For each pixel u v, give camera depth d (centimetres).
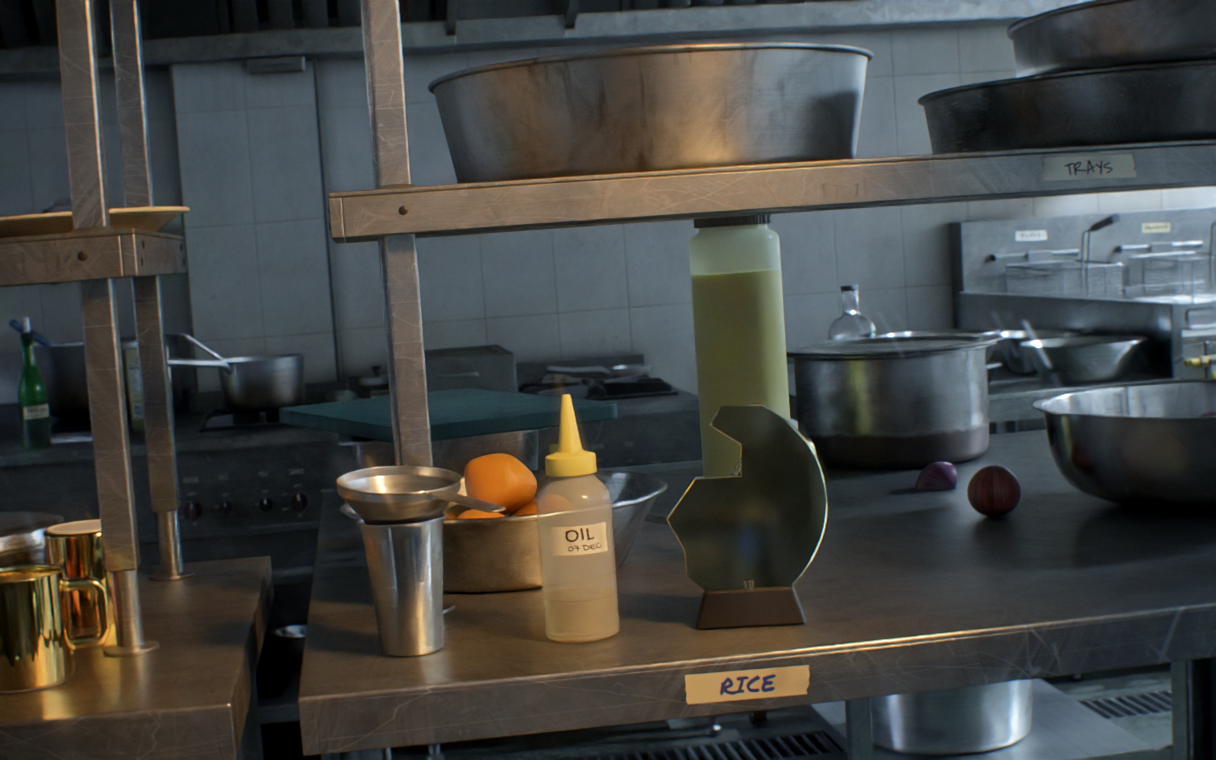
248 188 459.6
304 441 396.6
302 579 401.0
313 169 461.3
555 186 153.4
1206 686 260.1
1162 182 160.4
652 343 491.3
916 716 348.1
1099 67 163.9
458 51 475.8
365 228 151.7
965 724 346.1
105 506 147.3
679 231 489.9
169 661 144.8
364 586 173.1
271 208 460.7
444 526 161.0
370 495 137.5
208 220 458.9
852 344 250.5
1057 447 185.8
